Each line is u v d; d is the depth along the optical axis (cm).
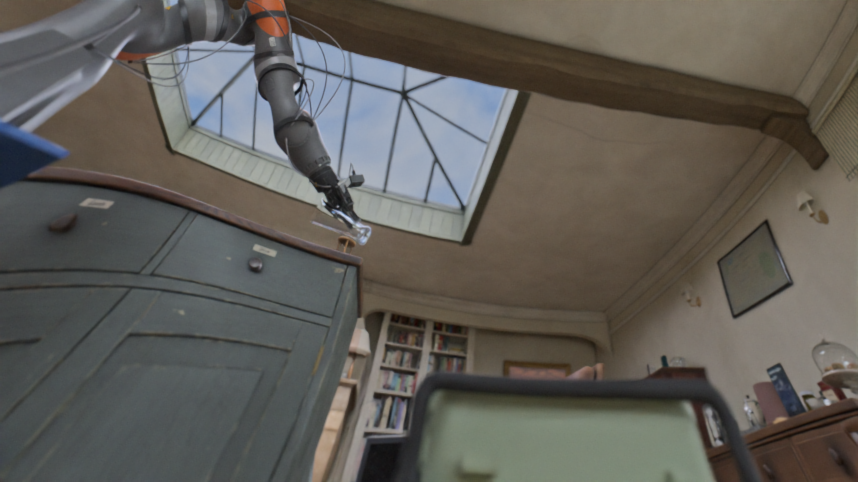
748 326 263.4
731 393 259.5
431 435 37.7
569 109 303.4
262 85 104.5
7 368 59.0
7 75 54.5
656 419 40.4
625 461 37.1
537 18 270.3
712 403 40.6
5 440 54.2
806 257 238.1
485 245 388.6
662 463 37.7
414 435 33.7
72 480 52.5
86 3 70.8
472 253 397.1
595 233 378.1
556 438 37.5
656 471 37.1
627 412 40.6
